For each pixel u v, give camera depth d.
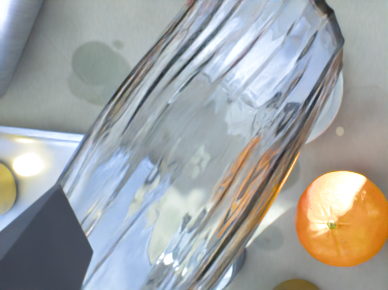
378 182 0.523
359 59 0.522
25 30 0.562
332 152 0.532
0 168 0.609
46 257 0.152
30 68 0.610
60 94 0.602
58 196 0.174
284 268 0.549
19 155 0.618
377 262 0.526
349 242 0.477
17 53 0.569
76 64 0.595
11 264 0.135
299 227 0.500
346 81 0.526
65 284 0.156
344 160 0.530
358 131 0.525
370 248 0.480
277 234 0.549
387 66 0.516
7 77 0.574
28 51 0.609
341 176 0.496
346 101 0.527
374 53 0.518
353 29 0.522
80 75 0.595
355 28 0.522
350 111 0.526
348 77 0.525
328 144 0.533
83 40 0.592
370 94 0.521
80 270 0.168
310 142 0.537
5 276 0.131
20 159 0.617
